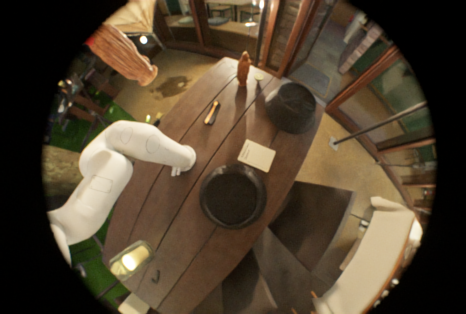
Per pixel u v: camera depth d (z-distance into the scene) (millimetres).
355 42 997
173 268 420
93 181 117
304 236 418
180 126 522
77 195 91
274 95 474
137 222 451
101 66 1514
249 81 565
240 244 449
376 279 339
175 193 478
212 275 421
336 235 303
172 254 433
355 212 1183
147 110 1367
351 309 312
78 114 884
